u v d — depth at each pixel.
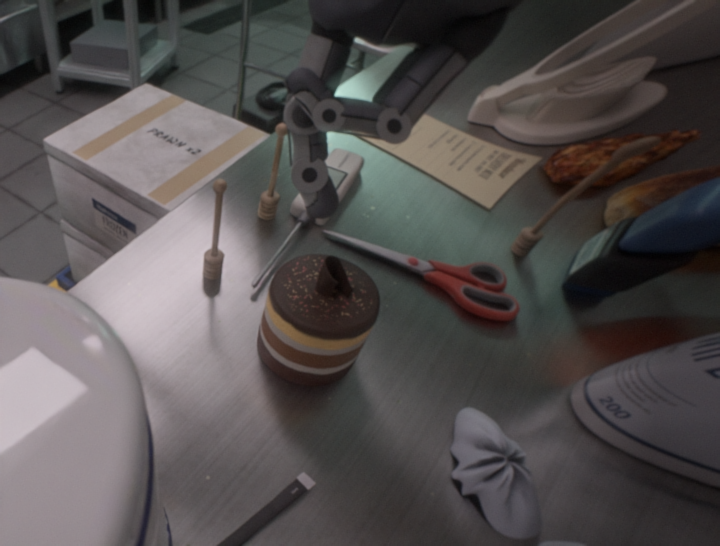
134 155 1.050
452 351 0.428
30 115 2.382
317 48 0.301
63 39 2.929
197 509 0.368
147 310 0.486
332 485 0.369
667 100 0.611
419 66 0.268
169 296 0.494
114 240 1.152
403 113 0.280
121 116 1.149
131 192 0.989
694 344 0.337
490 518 0.333
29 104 2.450
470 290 0.457
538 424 0.376
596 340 0.420
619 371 0.358
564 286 0.457
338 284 0.380
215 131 1.080
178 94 2.384
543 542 0.325
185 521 0.363
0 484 0.162
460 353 0.425
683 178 0.499
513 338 0.428
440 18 0.260
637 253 0.426
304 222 0.523
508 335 0.431
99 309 0.492
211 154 1.029
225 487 0.376
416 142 0.619
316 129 0.326
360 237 0.521
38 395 0.182
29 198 1.990
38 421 0.175
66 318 0.205
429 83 0.267
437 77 0.265
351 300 0.376
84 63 2.354
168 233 0.549
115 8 3.215
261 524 0.352
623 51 0.551
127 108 1.168
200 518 0.364
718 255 0.466
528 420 0.379
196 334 0.463
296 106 0.322
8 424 0.175
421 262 0.483
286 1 3.185
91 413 0.177
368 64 2.520
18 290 0.217
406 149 0.609
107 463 0.165
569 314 0.439
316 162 0.338
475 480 0.338
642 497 0.344
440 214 0.535
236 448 0.394
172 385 0.433
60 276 1.484
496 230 0.515
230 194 0.579
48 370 0.189
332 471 0.376
